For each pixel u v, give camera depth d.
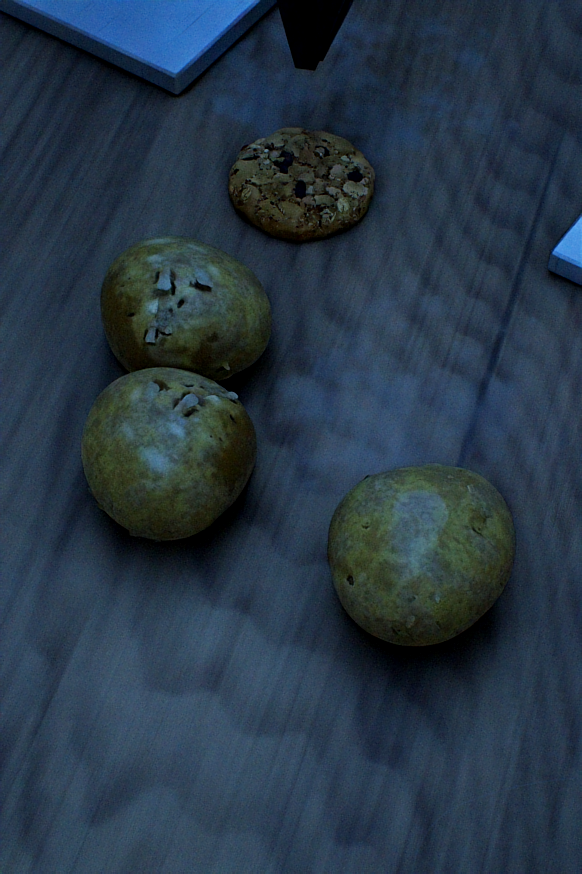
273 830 0.642
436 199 0.850
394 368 0.782
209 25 0.911
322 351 0.789
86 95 0.901
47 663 0.687
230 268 0.752
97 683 0.681
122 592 0.707
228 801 0.649
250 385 0.776
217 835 0.641
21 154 0.873
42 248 0.831
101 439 0.700
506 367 0.782
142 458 0.684
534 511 0.732
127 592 0.707
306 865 0.633
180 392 0.699
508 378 0.778
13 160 0.870
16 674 0.684
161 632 0.695
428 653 0.688
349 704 0.674
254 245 0.832
